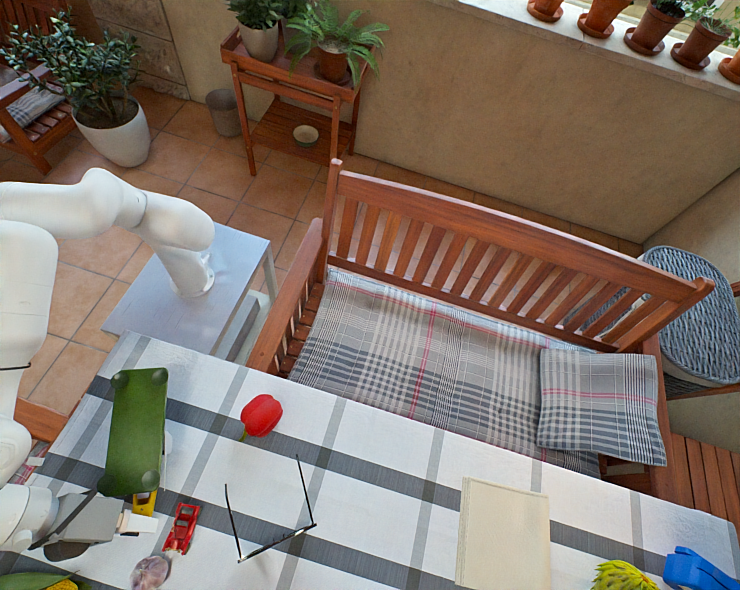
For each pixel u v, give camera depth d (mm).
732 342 1351
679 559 776
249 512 741
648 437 1039
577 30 1591
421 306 1382
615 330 1276
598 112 1791
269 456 793
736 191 1825
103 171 626
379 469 813
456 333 1354
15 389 563
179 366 850
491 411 1233
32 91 1954
